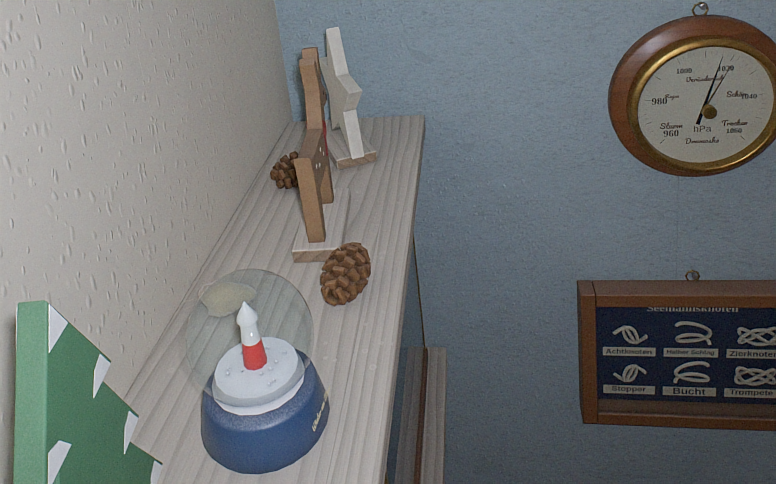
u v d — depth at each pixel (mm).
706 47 717
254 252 566
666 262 828
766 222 790
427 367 860
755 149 731
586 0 750
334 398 403
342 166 690
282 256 554
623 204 815
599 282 841
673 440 903
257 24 746
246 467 357
